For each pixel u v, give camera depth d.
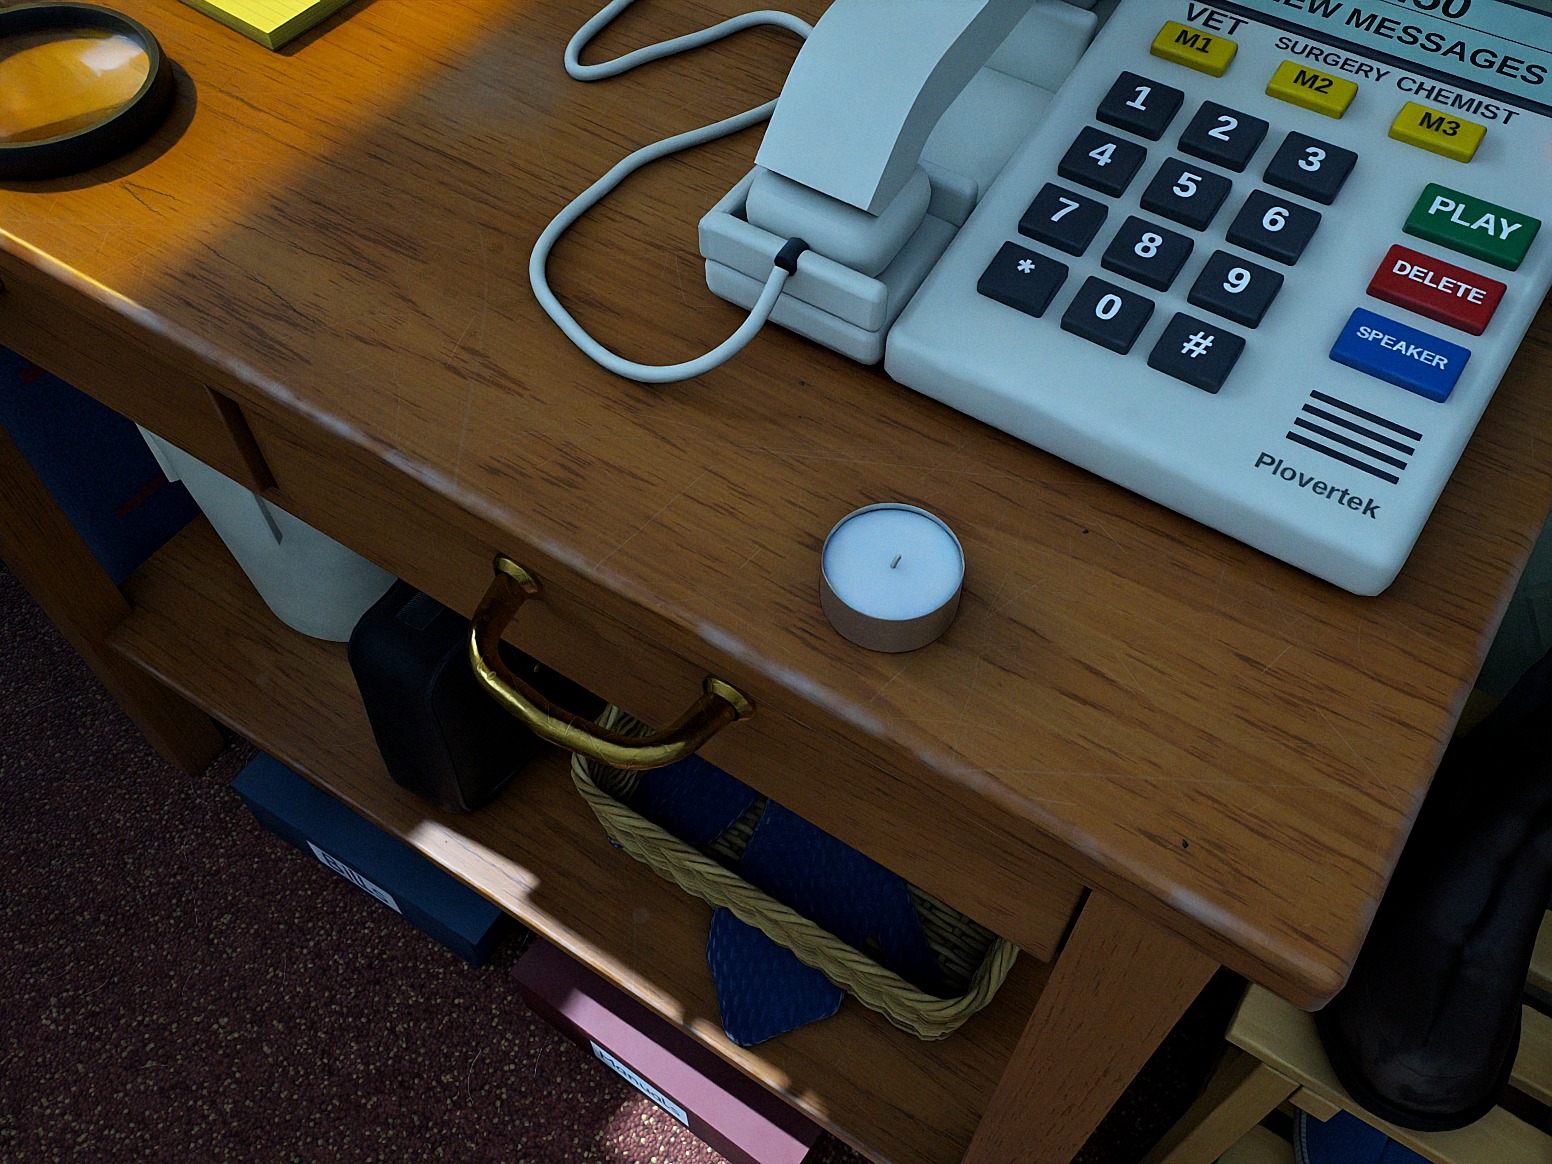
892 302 0.408
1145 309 0.386
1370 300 0.385
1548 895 0.641
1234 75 0.424
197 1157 1.031
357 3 0.529
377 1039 1.080
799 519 0.389
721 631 0.368
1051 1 0.445
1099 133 0.414
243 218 0.460
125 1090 1.059
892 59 0.381
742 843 0.930
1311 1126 0.788
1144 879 0.329
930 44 0.382
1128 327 0.384
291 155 0.478
